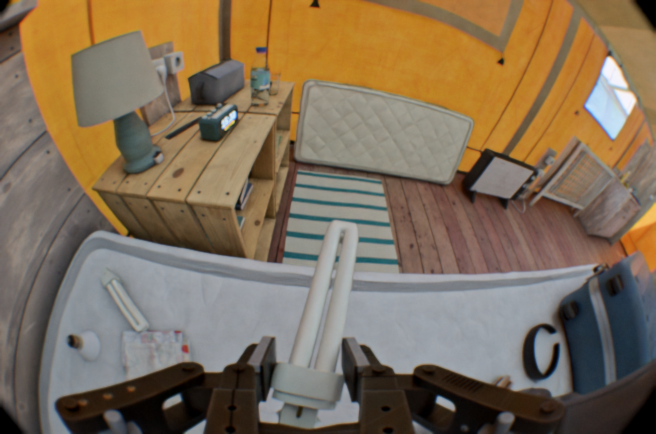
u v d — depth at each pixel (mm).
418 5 738
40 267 198
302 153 1390
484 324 334
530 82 936
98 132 410
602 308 203
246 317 309
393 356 294
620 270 184
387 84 1170
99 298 258
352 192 1318
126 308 250
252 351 90
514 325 329
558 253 1239
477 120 1277
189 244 532
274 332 301
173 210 413
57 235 255
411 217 1259
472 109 1223
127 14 298
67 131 295
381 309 350
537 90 961
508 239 1257
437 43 911
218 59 1002
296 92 1249
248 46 998
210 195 400
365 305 351
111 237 348
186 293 315
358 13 837
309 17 868
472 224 1299
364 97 1183
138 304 277
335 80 1177
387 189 1396
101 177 386
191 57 752
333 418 219
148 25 409
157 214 432
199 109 647
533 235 1333
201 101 653
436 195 1437
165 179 411
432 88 1153
